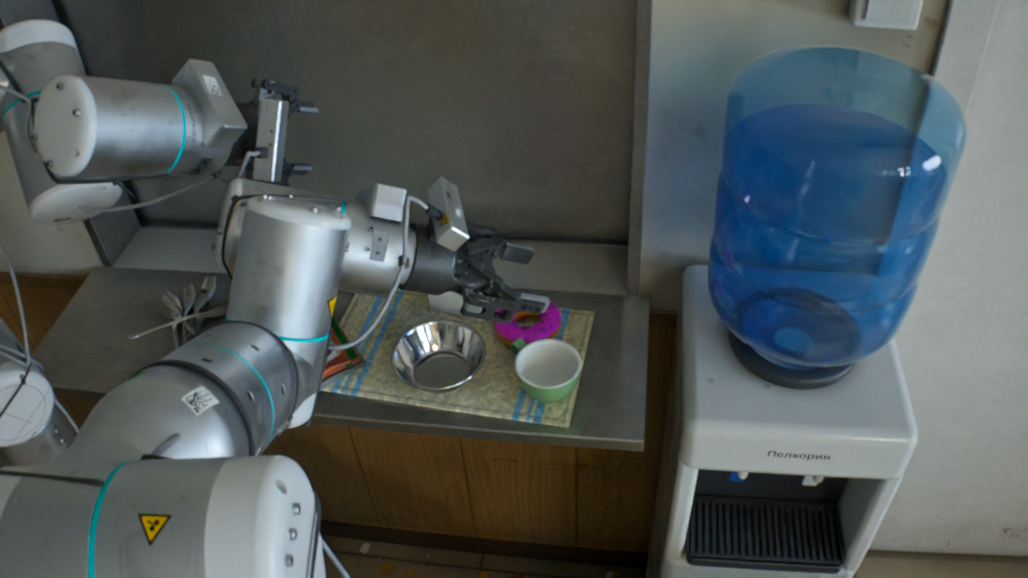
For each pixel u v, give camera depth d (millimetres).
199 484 393
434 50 1274
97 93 736
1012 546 1835
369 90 1340
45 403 1056
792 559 1209
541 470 1733
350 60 1306
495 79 1293
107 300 1446
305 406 785
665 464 1415
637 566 1942
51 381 1302
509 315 913
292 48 1305
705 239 1272
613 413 1191
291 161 1461
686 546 1253
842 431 1018
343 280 862
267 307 739
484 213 1477
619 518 1816
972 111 1131
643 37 1063
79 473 405
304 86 1351
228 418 522
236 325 673
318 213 743
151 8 1287
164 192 1555
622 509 1790
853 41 1019
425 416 1208
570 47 1237
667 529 1225
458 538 1973
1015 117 1125
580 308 1356
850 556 1199
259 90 963
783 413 1043
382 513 1951
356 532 2028
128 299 1444
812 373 1061
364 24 1260
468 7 1217
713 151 1165
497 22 1227
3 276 1581
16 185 1413
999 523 1780
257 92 964
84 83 732
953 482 1701
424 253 889
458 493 1840
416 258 886
